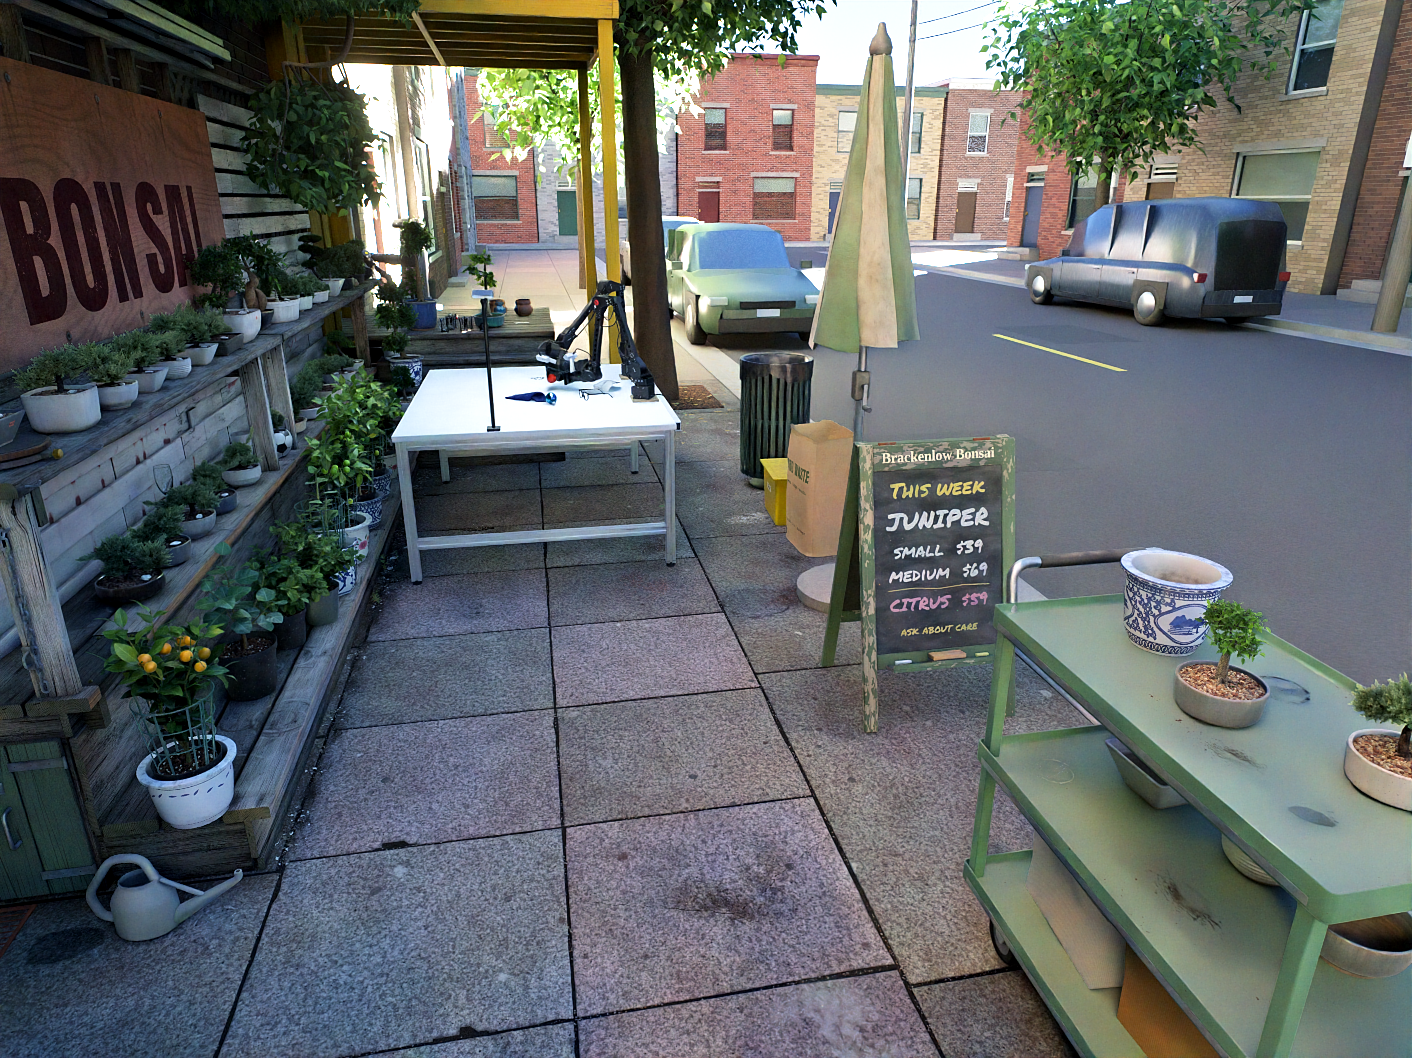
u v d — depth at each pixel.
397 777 2.817
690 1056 1.900
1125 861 1.702
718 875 2.410
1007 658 1.934
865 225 3.448
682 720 3.128
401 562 4.488
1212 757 1.442
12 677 2.263
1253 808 1.321
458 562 4.490
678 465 6.135
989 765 2.002
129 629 2.517
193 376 3.177
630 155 7.340
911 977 2.093
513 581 4.266
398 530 4.916
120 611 2.123
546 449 5.781
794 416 5.388
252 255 4.228
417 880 2.391
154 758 2.279
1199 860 1.705
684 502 5.385
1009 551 3.071
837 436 4.699
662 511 5.230
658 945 2.183
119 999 2.034
